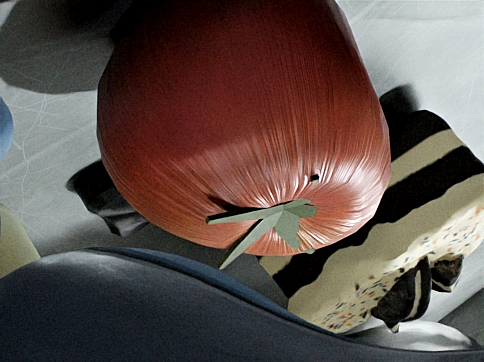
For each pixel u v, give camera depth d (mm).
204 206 223
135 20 231
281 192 219
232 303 98
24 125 252
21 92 238
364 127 220
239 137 215
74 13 222
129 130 223
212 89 214
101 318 96
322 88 216
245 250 238
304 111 215
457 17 354
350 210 233
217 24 215
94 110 265
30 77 235
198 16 217
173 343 93
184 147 218
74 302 98
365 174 225
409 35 344
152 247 382
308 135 215
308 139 215
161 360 93
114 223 311
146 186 226
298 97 214
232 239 231
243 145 215
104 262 102
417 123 400
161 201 226
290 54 215
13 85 234
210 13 216
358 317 442
